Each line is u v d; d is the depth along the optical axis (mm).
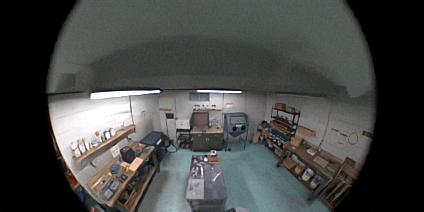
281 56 333
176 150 2665
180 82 785
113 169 579
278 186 1063
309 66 190
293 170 1210
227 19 242
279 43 327
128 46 322
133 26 196
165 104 3011
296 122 1823
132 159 989
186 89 2999
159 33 297
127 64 350
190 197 682
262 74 431
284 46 338
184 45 378
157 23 229
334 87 619
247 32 307
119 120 1138
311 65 180
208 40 386
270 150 2527
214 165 1345
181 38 372
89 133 423
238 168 1960
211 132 2656
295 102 1925
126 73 356
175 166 1952
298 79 467
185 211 744
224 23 267
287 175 1261
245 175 1673
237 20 241
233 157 2463
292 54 247
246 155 2495
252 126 3448
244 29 290
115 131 989
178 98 3037
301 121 1646
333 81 535
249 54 412
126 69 353
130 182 635
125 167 786
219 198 689
